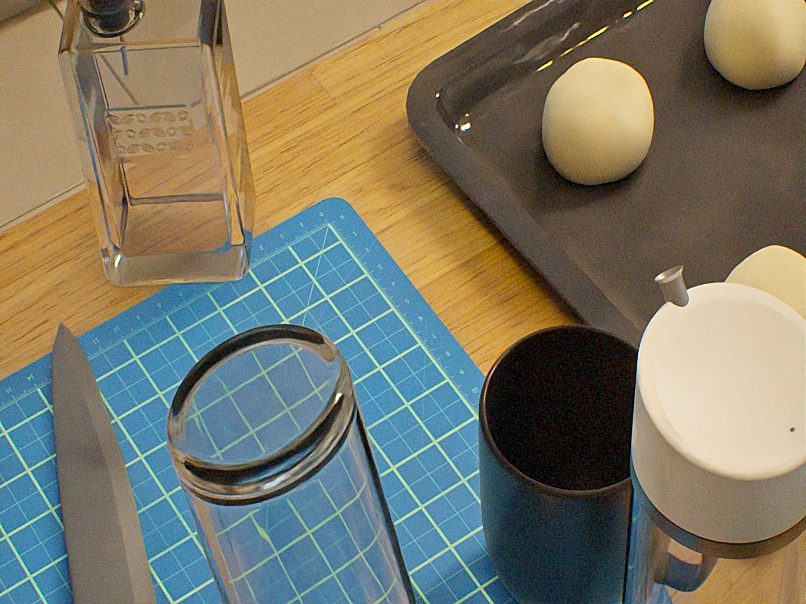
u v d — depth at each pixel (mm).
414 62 1381
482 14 1405
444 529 1177
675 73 1371
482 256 1289
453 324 1260
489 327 1259
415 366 1240
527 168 1327
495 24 1365
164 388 1234
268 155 1338
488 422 1105
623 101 1304
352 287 1274
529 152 1334
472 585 1156
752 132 1341
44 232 1305
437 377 1235
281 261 1286
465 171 1295
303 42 2789
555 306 1267
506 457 1144
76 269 1288
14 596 1157
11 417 1224
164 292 1274
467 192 1288
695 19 1398
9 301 1275
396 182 1323
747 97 1358
